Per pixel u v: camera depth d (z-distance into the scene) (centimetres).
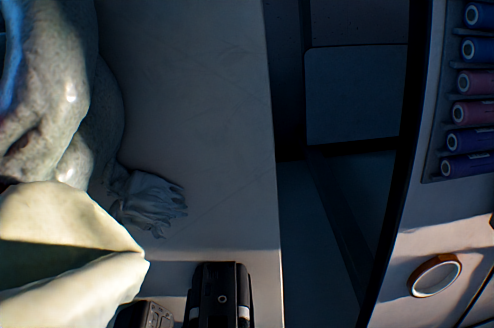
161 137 21.0
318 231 81.6
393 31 100.2
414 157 22.6
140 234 25.6
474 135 19.5
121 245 9.3
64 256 8.2
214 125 20.7
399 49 84.6
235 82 19.2
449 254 29.0
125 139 20.9
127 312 29.3
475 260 30.6
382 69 88.0
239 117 20.4
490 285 34.4
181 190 23.3
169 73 18.7
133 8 16.5
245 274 26.1
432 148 21.7
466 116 18.3
